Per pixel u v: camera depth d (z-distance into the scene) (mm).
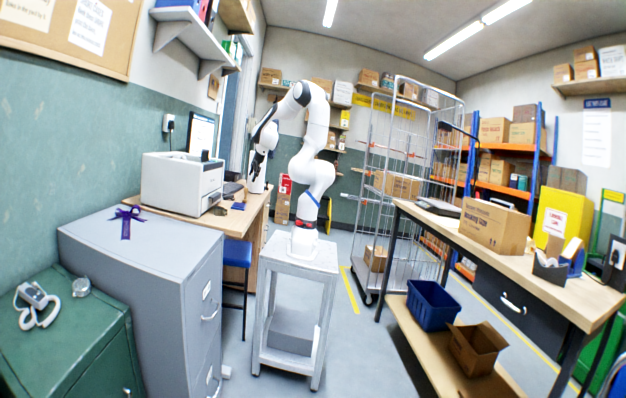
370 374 1341
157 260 623
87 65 578
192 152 1464
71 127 566
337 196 4314
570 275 536
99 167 764
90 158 699
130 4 737
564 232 1405
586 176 1293
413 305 1625
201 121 1555
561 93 1640
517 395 761
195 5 968
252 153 1717
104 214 770
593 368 382
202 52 1503
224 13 1799
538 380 1044
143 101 1039
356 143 4229
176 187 974
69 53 473
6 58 205
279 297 2024
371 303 2123
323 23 3566
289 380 1220
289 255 1147
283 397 1101
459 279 2935
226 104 3378
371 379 1301
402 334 1761
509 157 2713
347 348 1558
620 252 371
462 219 1029
